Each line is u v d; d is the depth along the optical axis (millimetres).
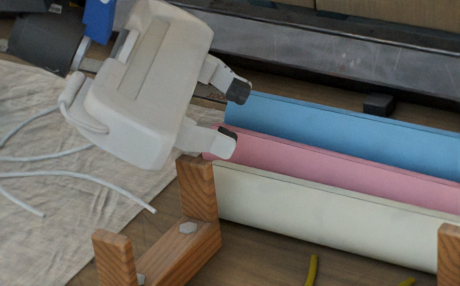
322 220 858
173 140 806
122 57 856
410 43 1121
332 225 854
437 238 759
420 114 1048
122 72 844
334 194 865
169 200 963
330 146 964
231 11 1225
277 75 1139
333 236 857
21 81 1176
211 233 877
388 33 1144
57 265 895
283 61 1144
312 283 843
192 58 906
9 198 982
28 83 1171
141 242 914
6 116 1116
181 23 947
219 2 1249
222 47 1181
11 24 1309
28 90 1159
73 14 861
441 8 1136
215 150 855
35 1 832
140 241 915
